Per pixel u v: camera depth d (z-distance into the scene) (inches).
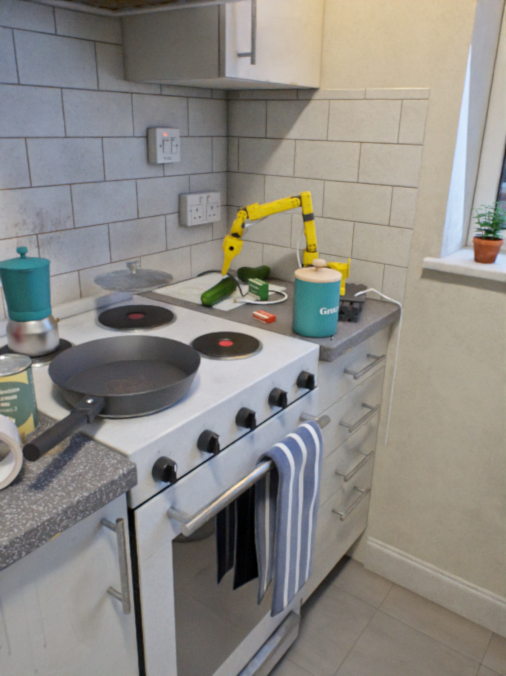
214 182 67.02
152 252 61.44
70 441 33.05
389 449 66.08
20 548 25.92
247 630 50.01
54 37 46.72
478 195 60.18
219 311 56.31
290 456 41.68
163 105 57.90
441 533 65.09
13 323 42.81
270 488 44.39
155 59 50.45
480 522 61.74
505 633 63.14
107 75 51.68
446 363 58.89
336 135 58.77
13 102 45.19
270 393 43.08
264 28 49.22
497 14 53.24
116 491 30.28
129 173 56.37
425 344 59.68
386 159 56.35
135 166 56.78
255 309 57.19
